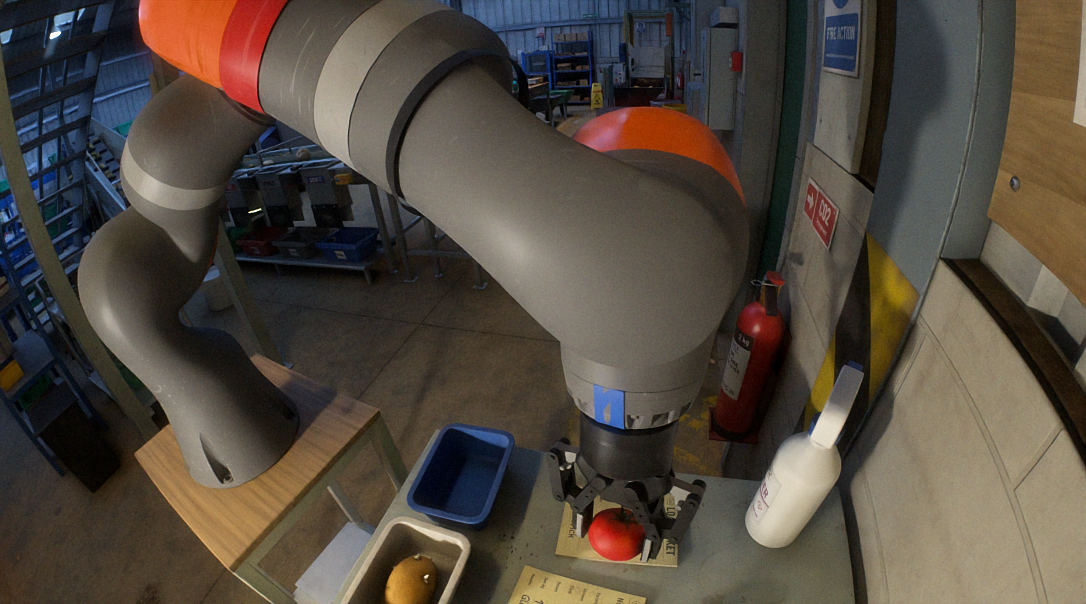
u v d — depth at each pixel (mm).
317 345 2348
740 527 471
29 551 933
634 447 282
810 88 768
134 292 412
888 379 441
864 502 435
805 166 842
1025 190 194
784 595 381
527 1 9660
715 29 1677
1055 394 166
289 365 2187
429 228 2738
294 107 245
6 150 696
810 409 694
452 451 607
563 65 9887
